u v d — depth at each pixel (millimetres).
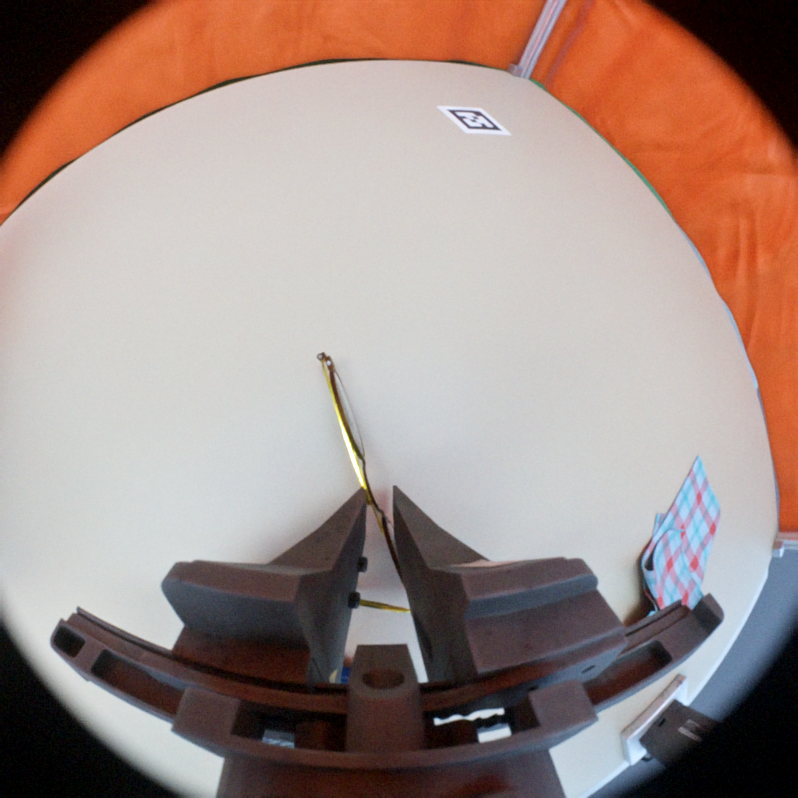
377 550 122
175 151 160
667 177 235
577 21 164
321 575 54
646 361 173
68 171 142
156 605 95
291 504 121
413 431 137
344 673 92
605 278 184
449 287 158
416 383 142
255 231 150
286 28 161
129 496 106
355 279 151
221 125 173
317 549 69
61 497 94
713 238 216
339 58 245
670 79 133
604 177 233
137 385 120
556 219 191
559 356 159
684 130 171
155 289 132
